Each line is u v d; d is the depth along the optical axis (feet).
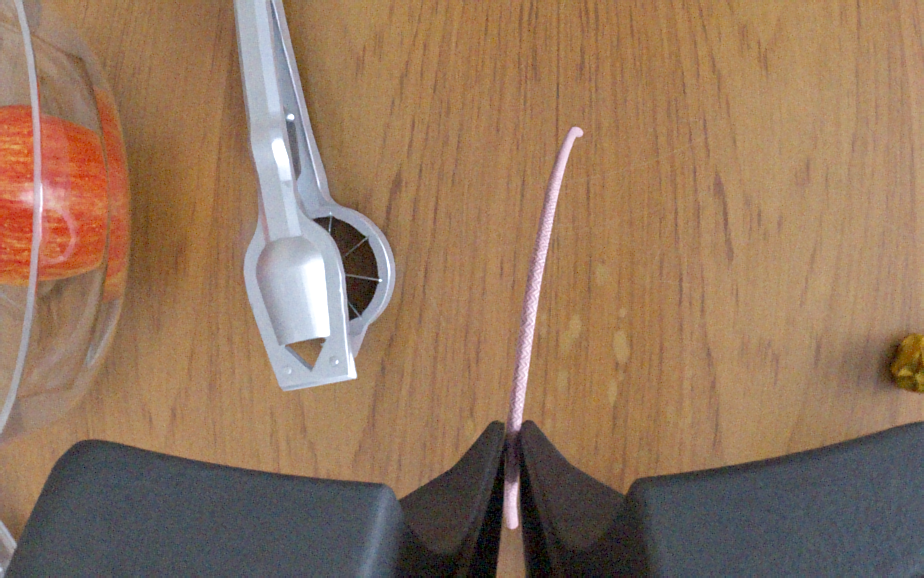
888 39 0.714
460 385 0.747
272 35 0.815
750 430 0.651
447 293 0.778
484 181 0.799
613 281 0.736
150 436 0.821
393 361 0.772
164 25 0.969
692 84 0.766
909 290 0.638
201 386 0.821
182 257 0.872
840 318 0.656
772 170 0.720
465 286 0.775
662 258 0.729
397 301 0.789
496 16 0.844
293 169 0.748
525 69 0.819
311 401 0.782
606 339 0.722
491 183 0.797
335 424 0.768
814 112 0.721
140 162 0.924
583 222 0.760
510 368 0.739
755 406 0.657
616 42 0.800
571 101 0.797
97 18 1.012
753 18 0.765
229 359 0.821
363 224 0.787
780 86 0.739
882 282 0.651
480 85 0.828
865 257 0.665
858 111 0.706
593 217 0.759
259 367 0.809
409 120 0.839
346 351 0.653
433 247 0.795
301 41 0.901
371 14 0.885
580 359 0.723
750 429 0.651
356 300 0.801
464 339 0.760
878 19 0.723
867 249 0.667
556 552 0.184
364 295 0.800
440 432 0.738
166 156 0.914
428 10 0.867
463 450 0.726
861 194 0.684
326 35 0.894
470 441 0.727
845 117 0.709
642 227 0.743
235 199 0.871
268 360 0.808
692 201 0.735
